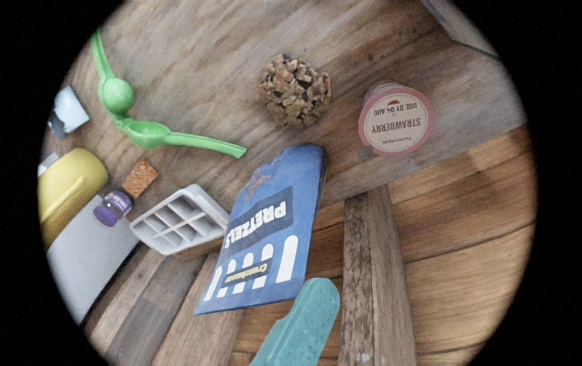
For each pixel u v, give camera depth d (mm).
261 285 187
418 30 203
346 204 365
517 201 308
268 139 326
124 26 253
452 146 271
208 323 463
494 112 230
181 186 435
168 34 255
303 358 83
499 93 215
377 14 203
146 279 1068
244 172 376
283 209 228
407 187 509
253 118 309
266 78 259
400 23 203
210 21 238
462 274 303
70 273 933
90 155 426
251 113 305
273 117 291
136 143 306
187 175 411
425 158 291
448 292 299
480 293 266
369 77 245
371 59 232
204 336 443
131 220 573
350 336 207
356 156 313
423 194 466
